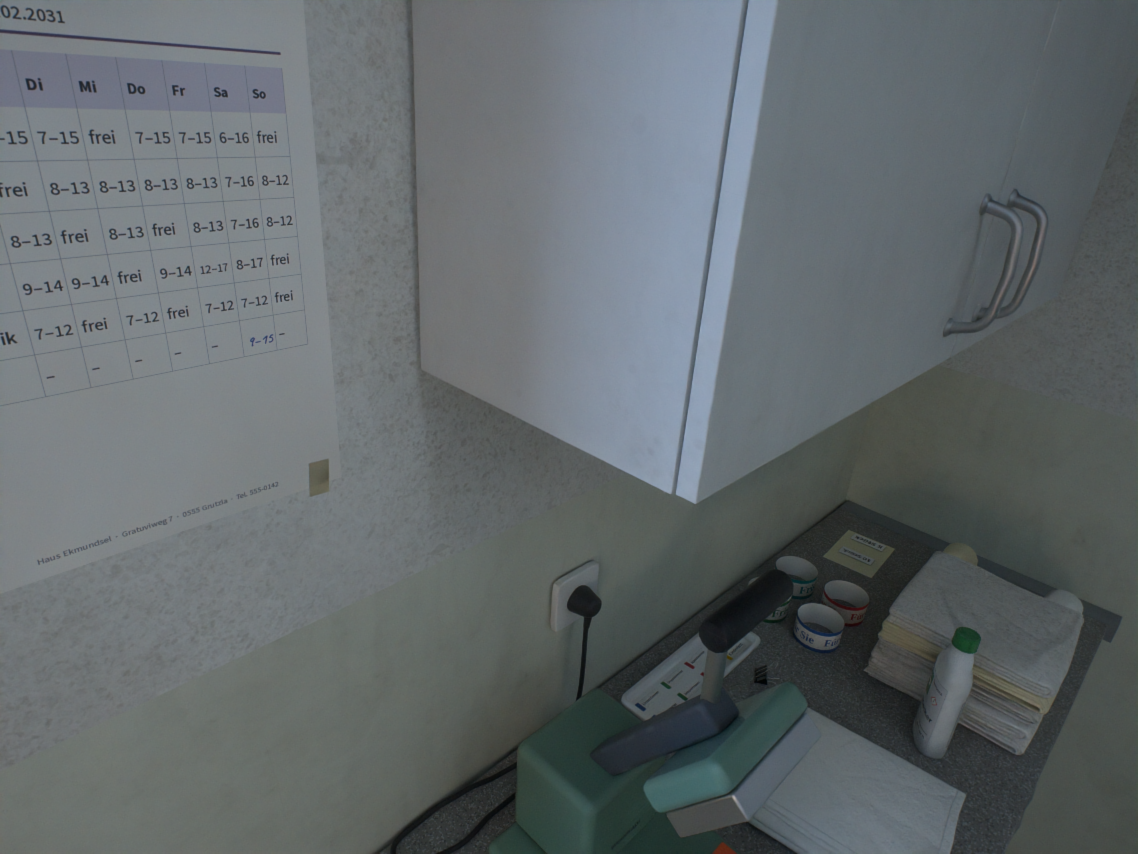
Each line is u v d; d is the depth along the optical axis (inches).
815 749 41.01
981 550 62.69
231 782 27.82
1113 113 38.86
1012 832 38.77
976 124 24.64
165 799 25.92
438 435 29.32
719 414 18.57
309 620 27.83
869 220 21.08
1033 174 31.80
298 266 22.61
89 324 19.05
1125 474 53.80
